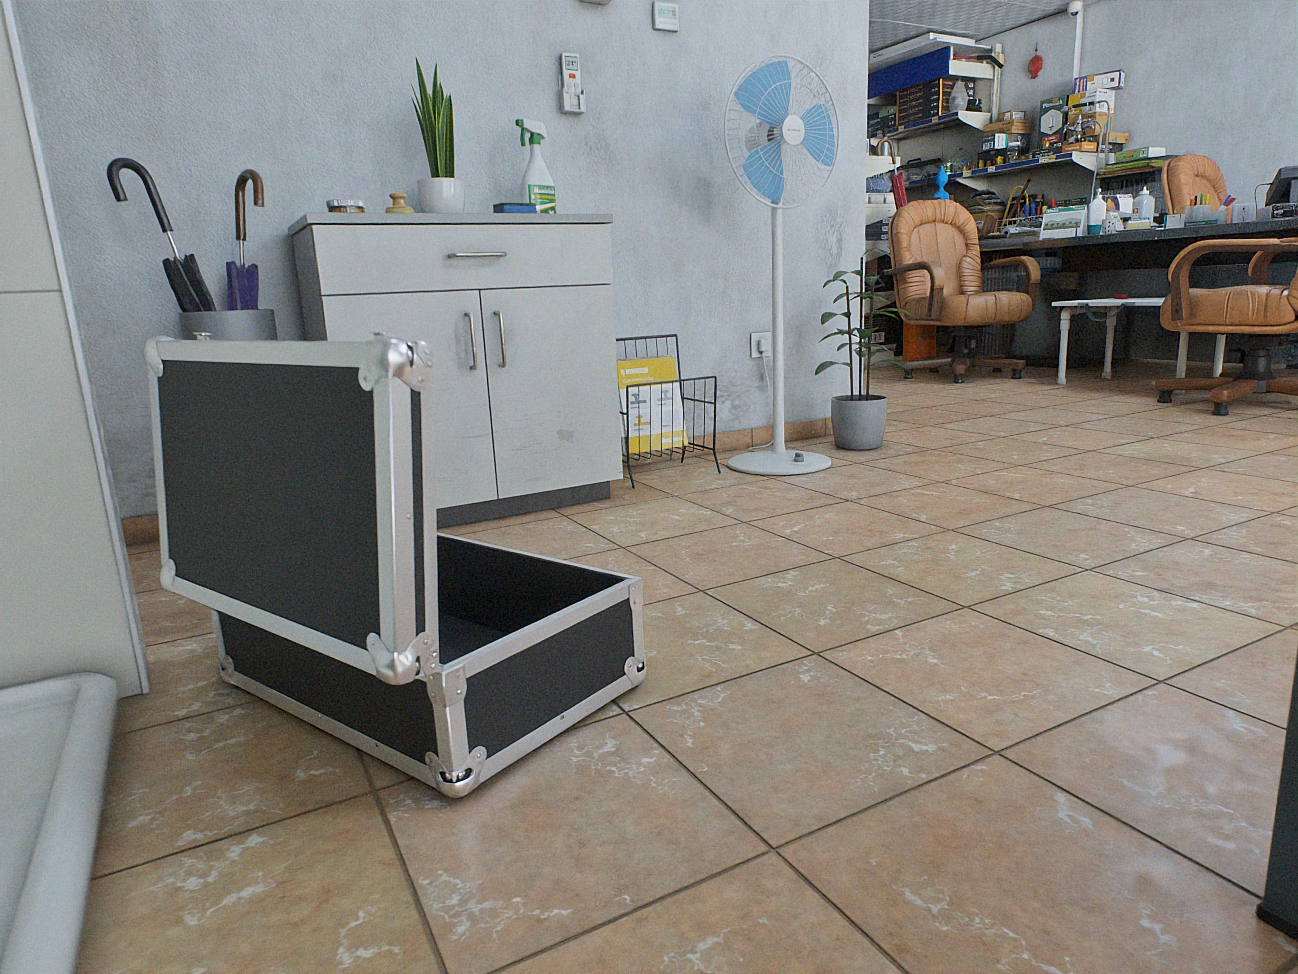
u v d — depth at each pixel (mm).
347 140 2161
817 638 1350
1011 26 6243
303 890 826
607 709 1152
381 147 2203
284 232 2128
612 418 2223
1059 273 4769
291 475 954
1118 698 1122
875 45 6565
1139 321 4252
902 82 6577
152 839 918
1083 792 924
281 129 2085
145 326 2021
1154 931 729
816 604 1492
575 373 2148
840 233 2985
